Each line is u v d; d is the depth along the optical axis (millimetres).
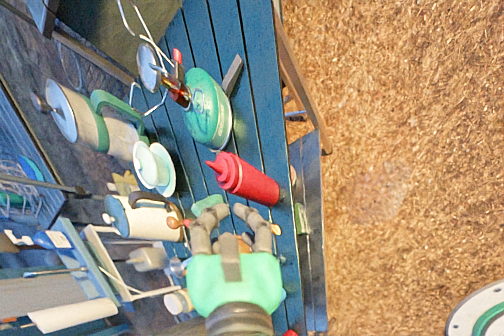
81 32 433
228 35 324
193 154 460
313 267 873
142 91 448
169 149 485
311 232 803
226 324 117
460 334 882
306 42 712
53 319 723
